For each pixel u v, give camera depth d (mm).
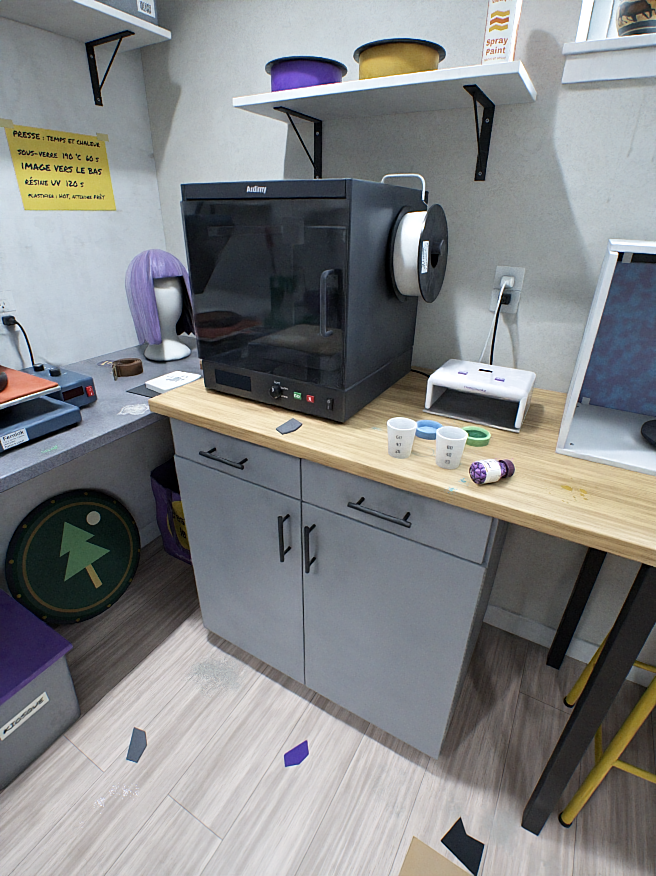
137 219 1504
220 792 1073
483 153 1013
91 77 1253
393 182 1144
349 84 887
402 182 1133
